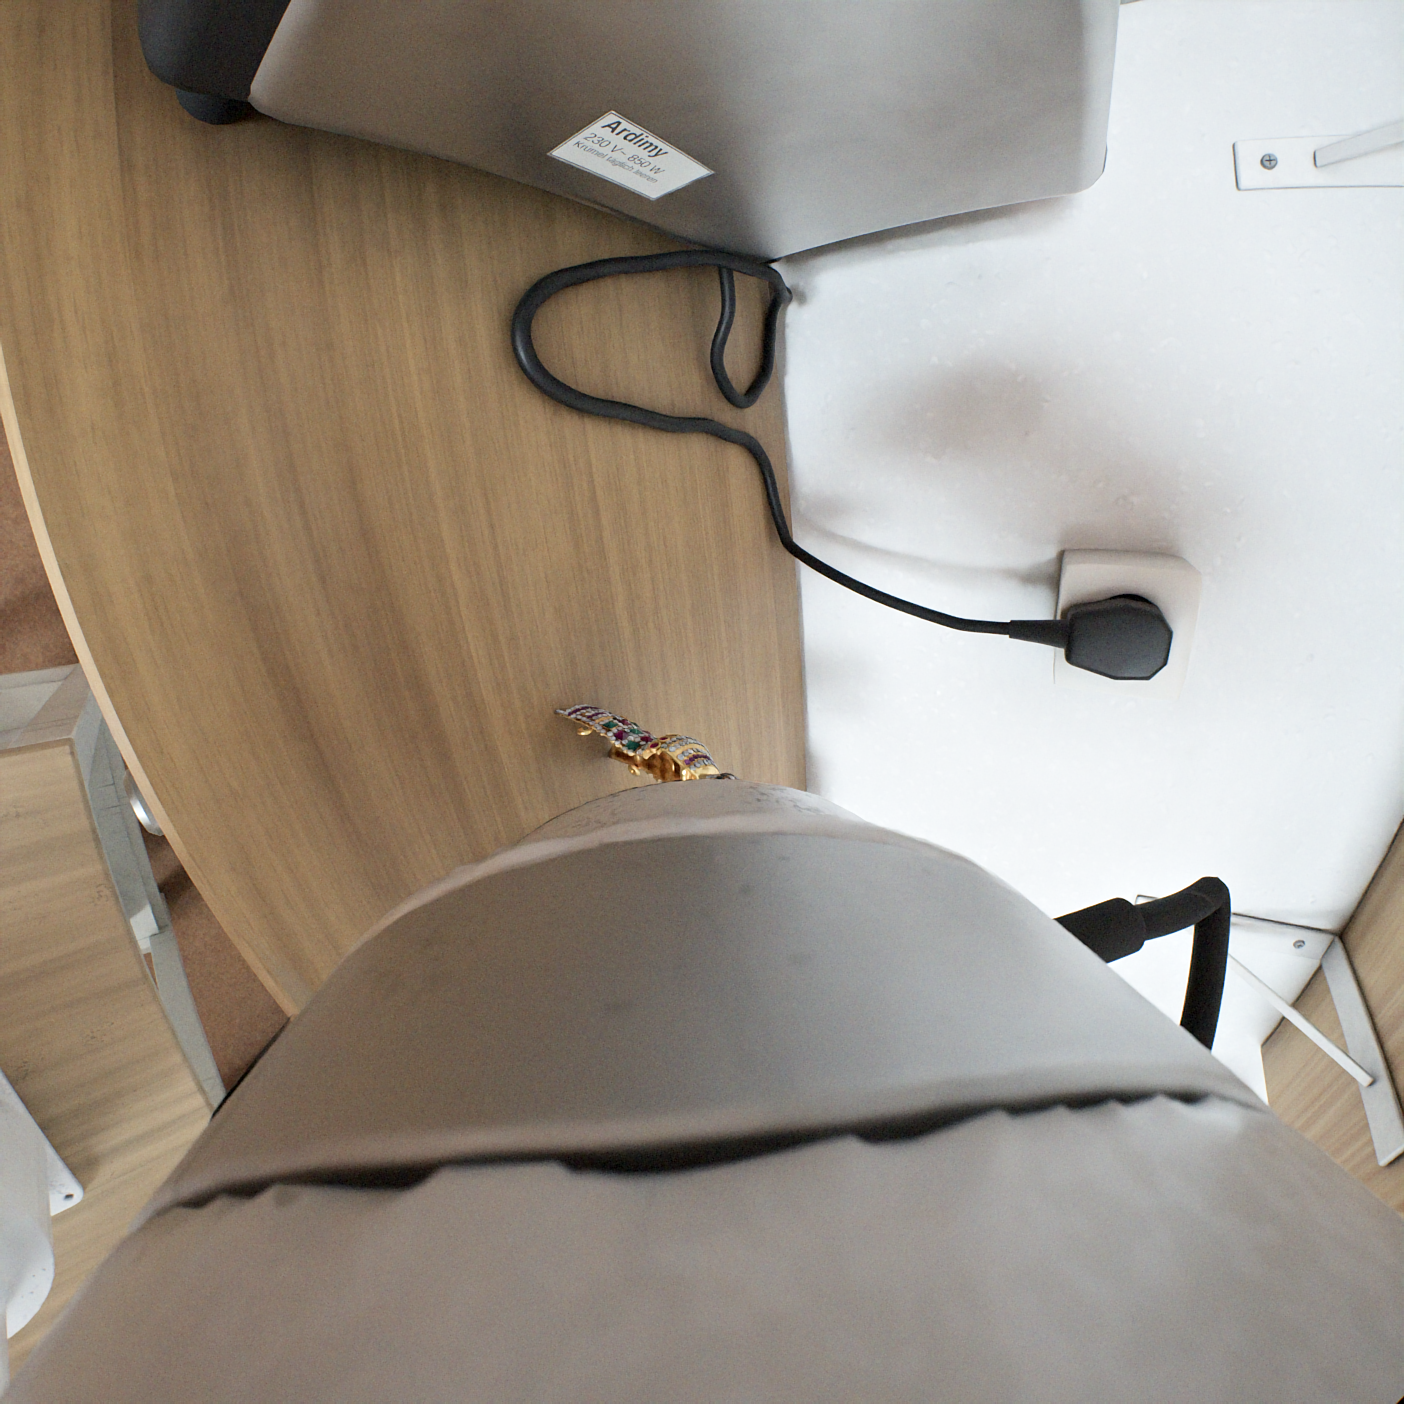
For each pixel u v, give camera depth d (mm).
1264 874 245
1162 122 147
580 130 108
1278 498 188
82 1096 175
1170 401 204
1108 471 236
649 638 243
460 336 146
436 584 156
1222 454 198
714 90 97
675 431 231
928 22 72
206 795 108
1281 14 93
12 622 450
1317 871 223
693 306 234
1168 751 265
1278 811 231
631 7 68
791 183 148
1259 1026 266
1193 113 137
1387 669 175
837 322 285
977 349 249
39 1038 162
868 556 336
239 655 112
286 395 110
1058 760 309
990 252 222
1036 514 267
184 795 104
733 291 221
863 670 370
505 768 187
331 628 131
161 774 99
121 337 76
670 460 238
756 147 125
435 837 166
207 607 105
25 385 64
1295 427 172
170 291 82
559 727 206
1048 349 228
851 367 293
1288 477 182
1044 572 276
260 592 115
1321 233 130
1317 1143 171
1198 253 167
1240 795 244
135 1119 196
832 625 371
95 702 316
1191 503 216
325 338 114
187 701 103
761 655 332
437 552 155
